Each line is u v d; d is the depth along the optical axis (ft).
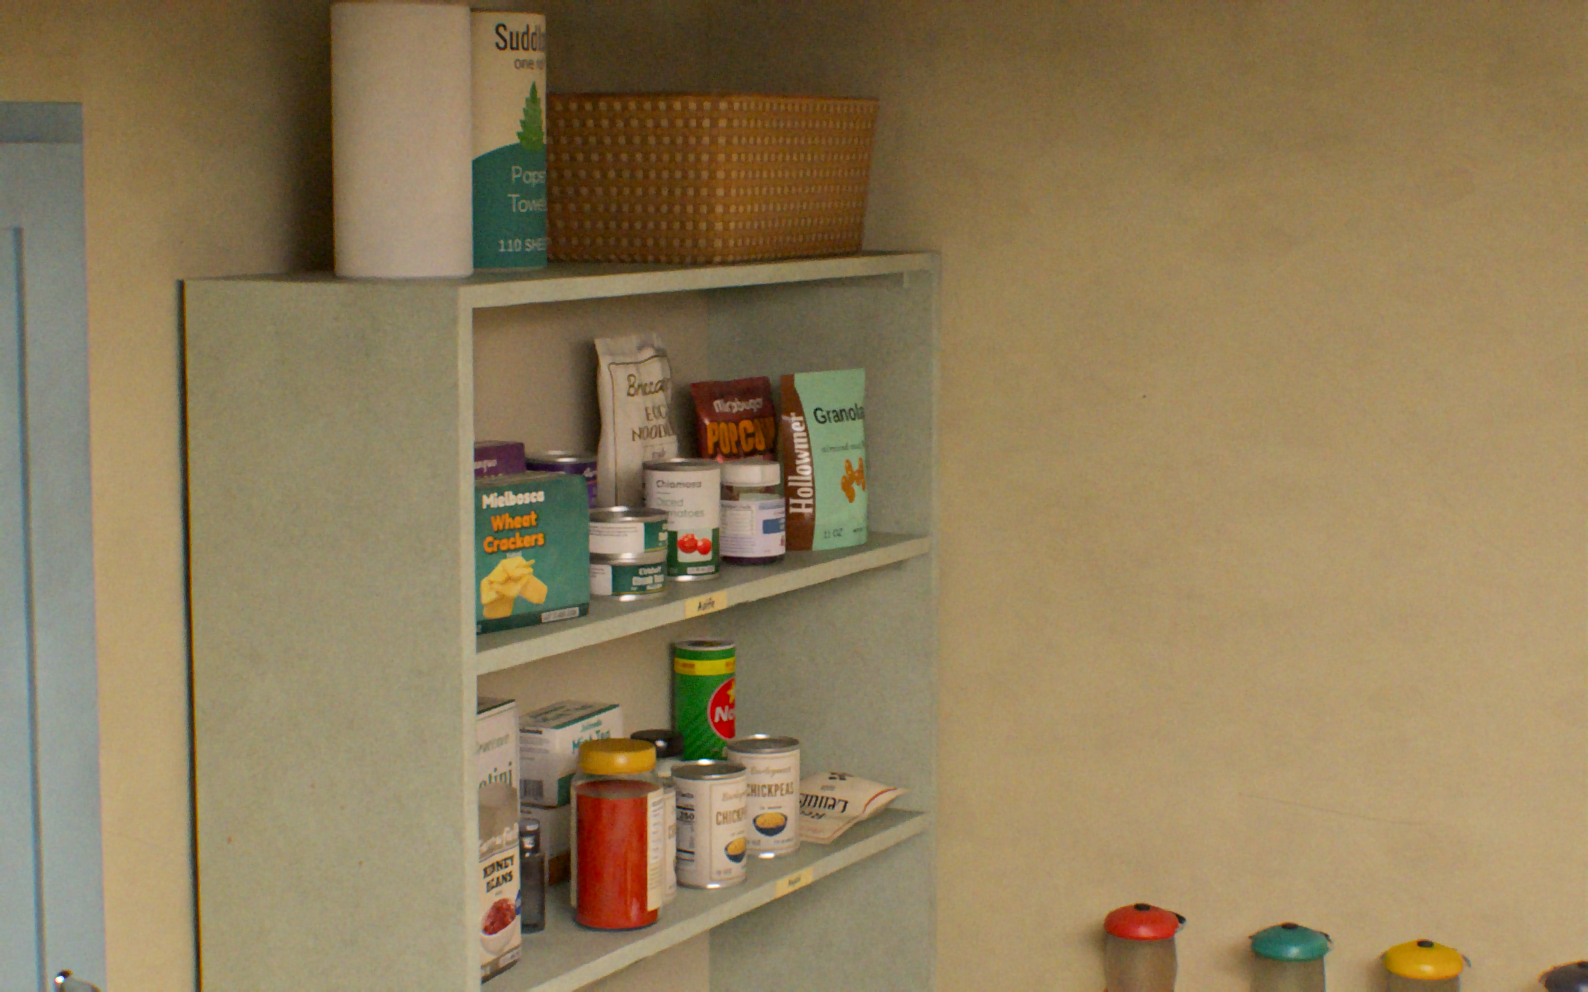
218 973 8.287
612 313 10.000
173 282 8.132
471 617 7.778
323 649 7.980
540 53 8.460
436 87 7.952
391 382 7.775
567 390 9.782
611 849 8.703
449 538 7.737
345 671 7.951
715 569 9.183
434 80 7.945
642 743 8.821
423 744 7.851
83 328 6.297
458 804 7.816
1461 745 9.552
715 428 10.065
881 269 9.779
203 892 8.281
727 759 9.729
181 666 8.260
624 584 8.725
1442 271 9.415
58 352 6.233
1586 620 9.309
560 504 8.326
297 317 7.903
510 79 8.364
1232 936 10.012
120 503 7.995
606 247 9.156
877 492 10.308
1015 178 10.101
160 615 8.168
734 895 9.187
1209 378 9.838
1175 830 10.073
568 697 9.900
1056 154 10.018
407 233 7.962
